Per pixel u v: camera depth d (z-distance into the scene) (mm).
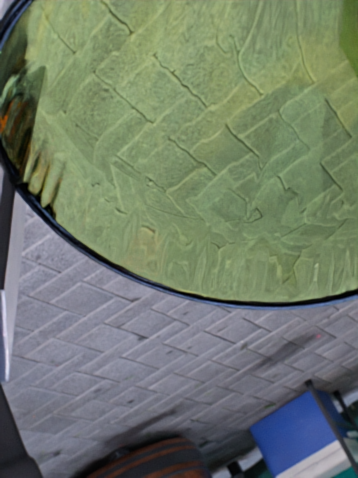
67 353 3389
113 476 4460
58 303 3042
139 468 4457
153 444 4539
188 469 4541
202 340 3866
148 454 4495
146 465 4467
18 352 3210
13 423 122
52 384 3556
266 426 5219
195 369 4117
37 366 3368
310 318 4225
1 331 140
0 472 115
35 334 3155
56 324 3163
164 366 3921
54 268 2848
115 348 3543
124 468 4465
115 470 4462
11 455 120
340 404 5413
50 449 4146
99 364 3601
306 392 5179
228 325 3854
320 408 4953
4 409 123
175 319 3580
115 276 3061
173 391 4221
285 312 4023
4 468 116
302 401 5177
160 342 3690
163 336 3653
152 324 3513
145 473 4450
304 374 4896
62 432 4027
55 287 2947
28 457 118
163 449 4530
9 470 115
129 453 4501
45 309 3038
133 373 3829
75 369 3536
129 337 3522
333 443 5078
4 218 138
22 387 3459
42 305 3006
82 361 3504
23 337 3132
